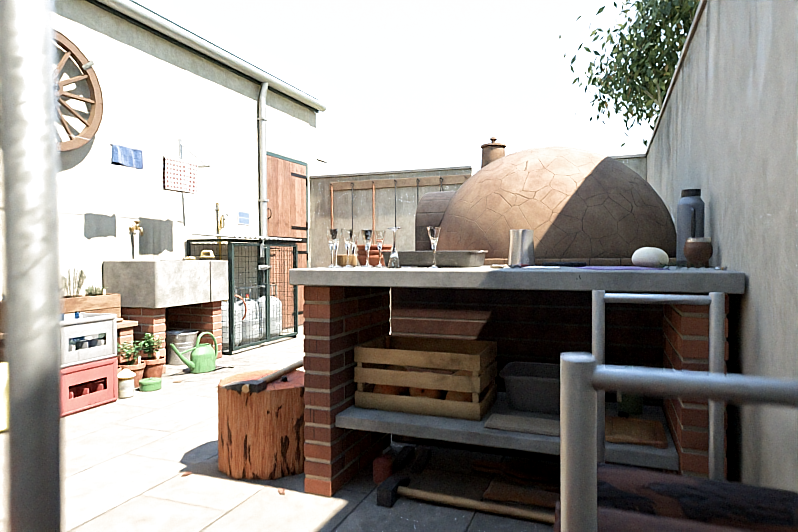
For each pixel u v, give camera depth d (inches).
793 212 44.40
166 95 190.42
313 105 274.55
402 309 102.27
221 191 217.11
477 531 70.13
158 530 71.13
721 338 54.69
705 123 85.49
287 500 79.15
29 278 15.05
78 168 159.46
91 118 160.35
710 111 81.66
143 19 175.25
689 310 62.14
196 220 204.07
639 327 87.53
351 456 86.09
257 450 86.09
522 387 81.12
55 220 15.59
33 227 15.08
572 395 20.76
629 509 40.58
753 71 57.73
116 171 171.40
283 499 79.48
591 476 20.79
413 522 72.47
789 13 46.42
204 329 185.73
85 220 161.46
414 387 82.57
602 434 59.02
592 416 20.74
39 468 15.28
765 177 52.49
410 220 261.30
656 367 86.80
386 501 76.68
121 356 154.40
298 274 78.46
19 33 14.86
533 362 93.72
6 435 15.32
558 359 92.20
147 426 114.09
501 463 88.00
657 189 170.78
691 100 101.30
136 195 178.47
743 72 61.74
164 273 161.06
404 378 80.92
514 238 87.24
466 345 89.99
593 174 99.02
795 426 43.98
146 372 152.68
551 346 92.56
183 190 179.53
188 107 200.16
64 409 121.19
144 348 153.18
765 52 53.21
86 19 162.04
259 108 238.04
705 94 86.04
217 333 186.33
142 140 180.75
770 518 37.75
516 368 90.96
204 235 196.84
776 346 48.61
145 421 117.48
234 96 224.37
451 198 115.90
